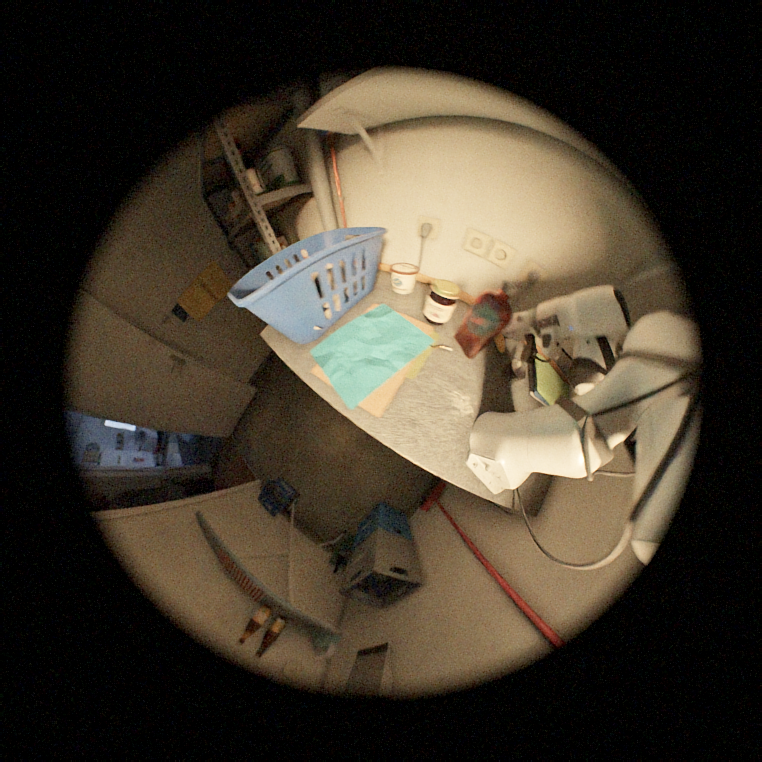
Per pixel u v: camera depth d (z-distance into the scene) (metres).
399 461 1.014
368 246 0.232
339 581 0.321
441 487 0.733
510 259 0.193
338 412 1.168
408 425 0.268
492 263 0.248
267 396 1.231
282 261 0.264
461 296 0.395
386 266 0.457
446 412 0.274
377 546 0.379
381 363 0.311
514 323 0.213
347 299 0.403
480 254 0.245
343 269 0.331
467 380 0.297
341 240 0.319
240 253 0.404
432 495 0.716
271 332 0.379
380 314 0.367
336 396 0.292
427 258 0.377
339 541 0.708
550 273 0.128
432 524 0.529
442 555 0.281
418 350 0.321
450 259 0.331
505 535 0.169
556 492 0.123
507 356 0.321
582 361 0.077
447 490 0.694
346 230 0.277
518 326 0.204
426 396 0.287
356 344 0.331
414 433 0.262
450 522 0.416
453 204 0.146
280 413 1.165
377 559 0.291
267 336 0.374
